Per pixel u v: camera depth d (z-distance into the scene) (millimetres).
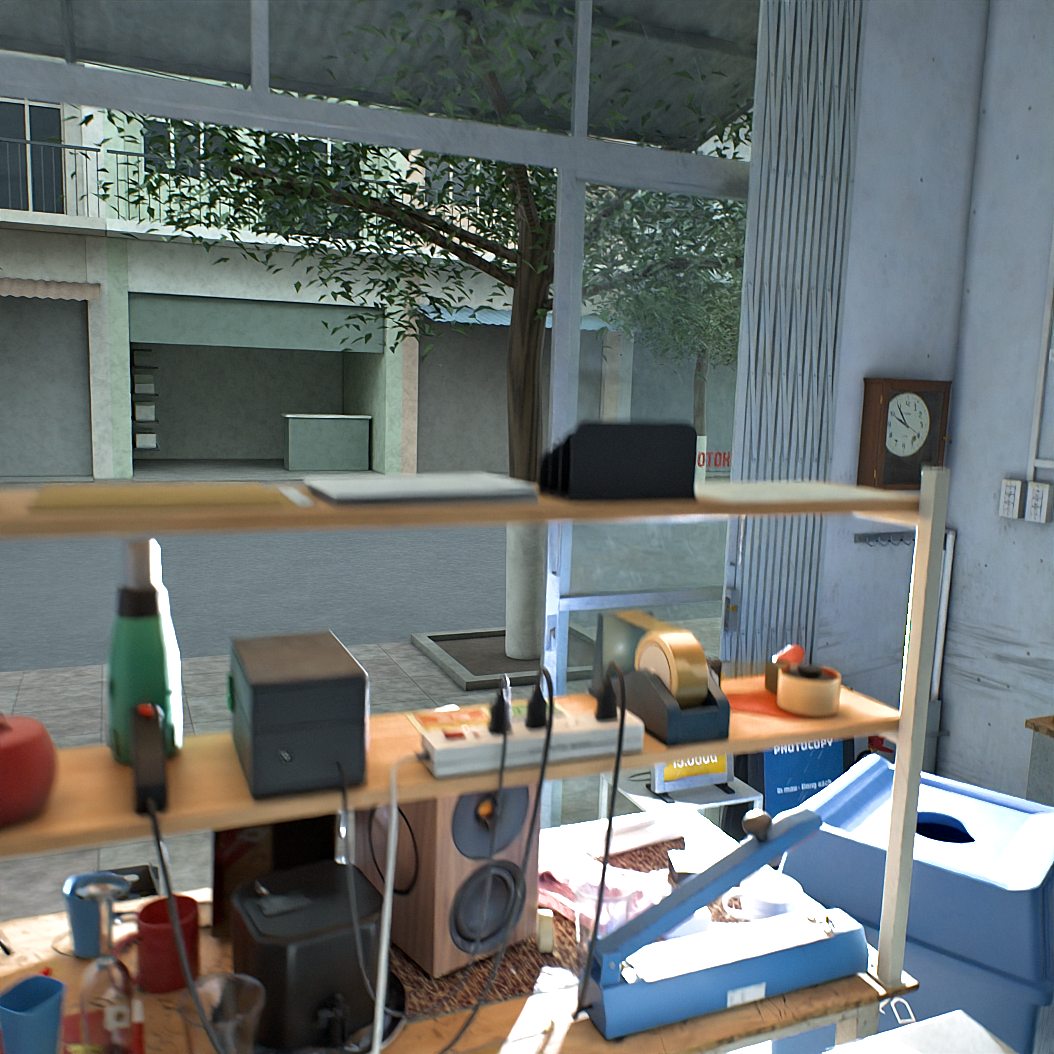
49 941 1388
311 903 1210
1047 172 2978
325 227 5586
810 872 1860
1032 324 3041
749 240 2924
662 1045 1210
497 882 1372
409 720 1244
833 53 2954
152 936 1265
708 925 1454
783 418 3063
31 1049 1093
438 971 1309
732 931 1350
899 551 3347
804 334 3067
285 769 997
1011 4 3079
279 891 1240
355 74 4163
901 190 3124
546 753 1085
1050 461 2979
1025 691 3101
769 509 1179
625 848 1696
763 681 1461
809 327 3057
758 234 2933
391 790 1030
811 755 2969
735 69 4289
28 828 918
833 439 3159
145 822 941
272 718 984
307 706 996
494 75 4187
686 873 1596
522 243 5543
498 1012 1263
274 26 3770
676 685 1195
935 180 3173
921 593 1270
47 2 3571
